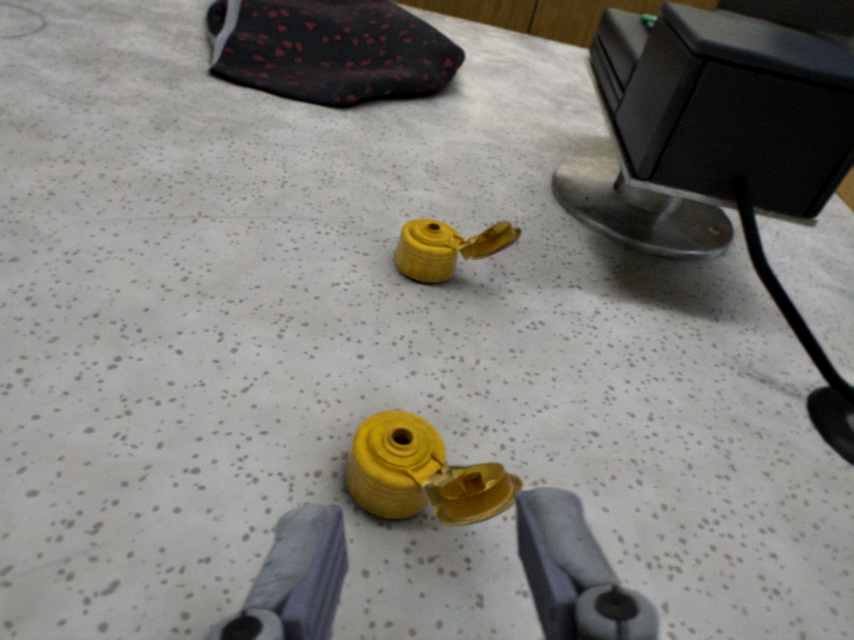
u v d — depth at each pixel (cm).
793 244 36.4
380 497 16.6
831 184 25.1
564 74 54.5
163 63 39.0
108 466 16.8
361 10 47.4
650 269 30.8
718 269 32.2
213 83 38.1
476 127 40.9
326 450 18.6
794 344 28.1
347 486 17.6
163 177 28.6
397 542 16.7
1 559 14.4
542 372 23.2
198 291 23.0
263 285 24.0
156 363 19.9
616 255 31.3
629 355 25.1
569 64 57.4
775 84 22.9
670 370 24.8
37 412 17.7
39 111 31.2
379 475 16.2
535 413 21.5
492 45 57.3
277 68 41.1
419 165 34.8
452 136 39.0
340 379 21.0
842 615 17.7
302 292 24.1
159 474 16.9
